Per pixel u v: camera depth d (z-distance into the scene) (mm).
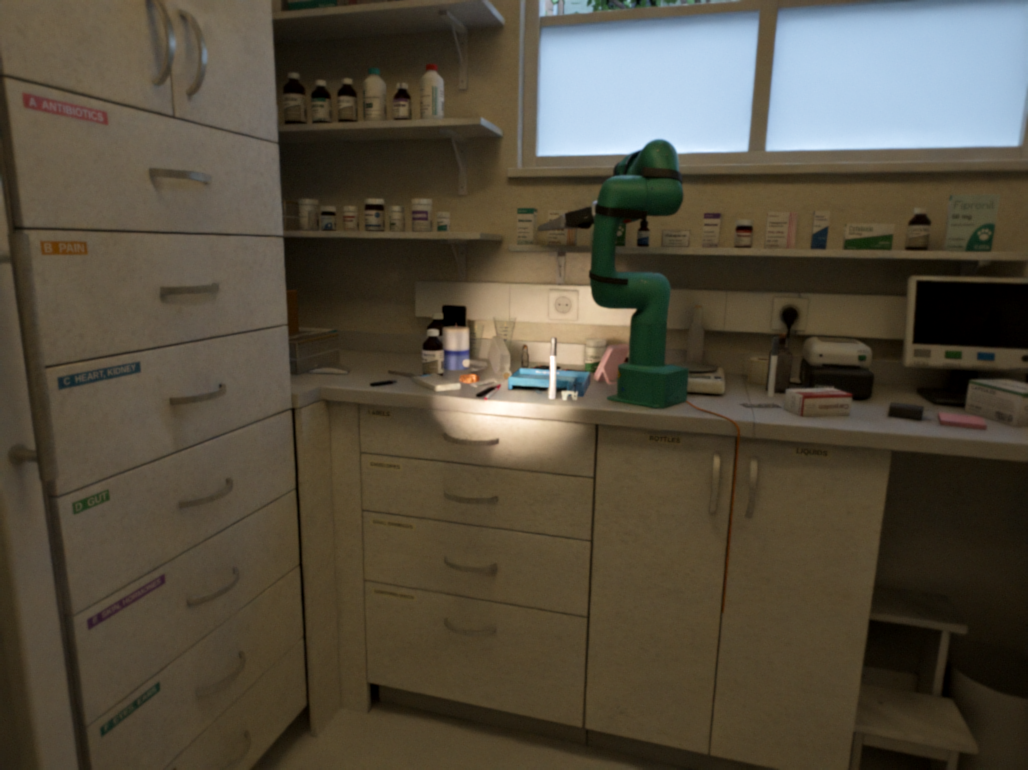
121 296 1060
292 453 1544
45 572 960
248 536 1411
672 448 1428
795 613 1421
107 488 1061
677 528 1458
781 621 1433
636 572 1504
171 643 1219
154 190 1108
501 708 1673
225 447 1321
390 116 2001
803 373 1655
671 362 1891
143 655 1158
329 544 1702
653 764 1643
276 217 1424
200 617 1288
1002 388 1359
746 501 1406
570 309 1906
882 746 1521
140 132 1073
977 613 1779
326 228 1943
